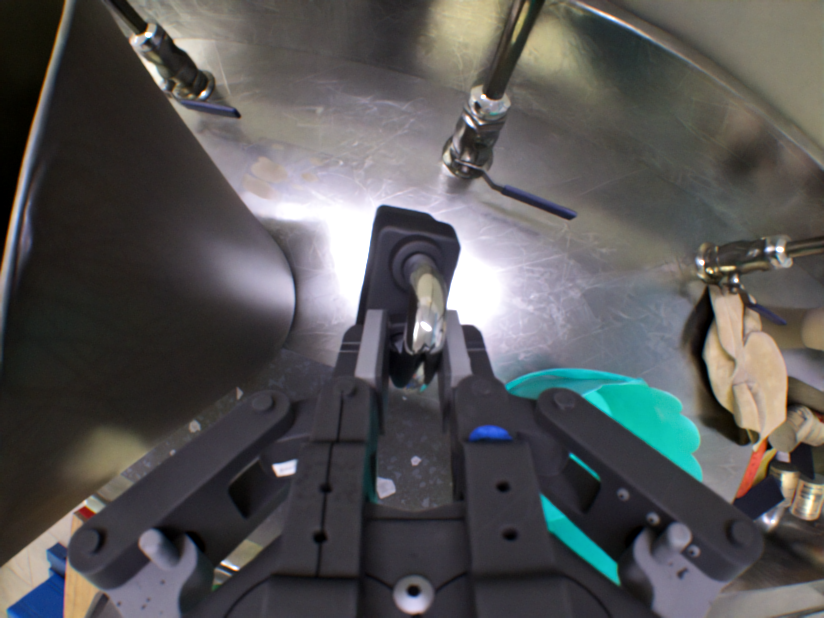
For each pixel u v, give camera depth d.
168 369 0.139
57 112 0.058
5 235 0.157
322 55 0.355
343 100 0.354
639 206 0.362
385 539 0.054
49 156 0.059
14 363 0.057
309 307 0.350
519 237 0.357
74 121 0.065
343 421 0.077
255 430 0.073
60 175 0.064
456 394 0.085
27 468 0.064
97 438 0.098
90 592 0.452
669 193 0.364
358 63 0.356
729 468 0.362
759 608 0.361
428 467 0.348
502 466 0.060
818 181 0.219
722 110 0.223
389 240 0.130
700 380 0.362
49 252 0.065
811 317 0.351
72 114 0.064
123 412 0.112
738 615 0.360
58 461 0.078
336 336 0.350
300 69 0.353
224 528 0.066
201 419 0.343
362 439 0.072
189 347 0.154
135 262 0.103
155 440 0.158
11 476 0.057
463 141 0.298
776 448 0.563
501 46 0.184
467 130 0.283
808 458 0.542
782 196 0.272
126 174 0.092
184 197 0.134
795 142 0.201
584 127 0.342
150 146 0.106
